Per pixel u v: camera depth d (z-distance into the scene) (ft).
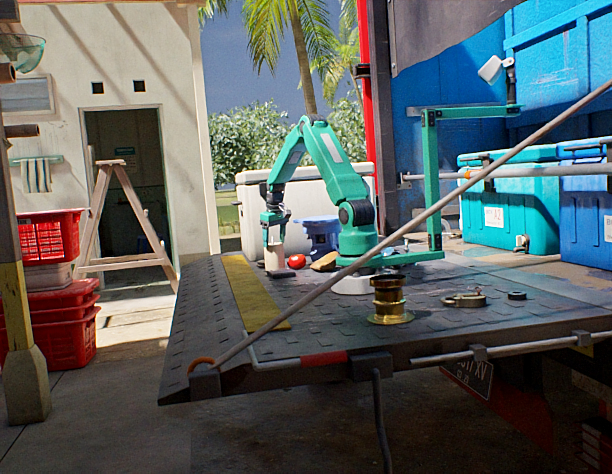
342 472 6.638
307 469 6.769
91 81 19.920
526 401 6.050
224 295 5.557
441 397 8.592
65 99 19.787
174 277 14.969
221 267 7.479
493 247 7.368
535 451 6.775
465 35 6.735
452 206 9.898
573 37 8.080
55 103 19.738
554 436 5.643
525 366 5.767
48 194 19.972
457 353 3.599
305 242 7.889
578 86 7.996
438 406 8.275
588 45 7.770
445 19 7.250
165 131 20.521
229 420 8.354
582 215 5.554
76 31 19.649
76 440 8.076
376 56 9.293
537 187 6.335
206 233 21.141
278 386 3.451
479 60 9.761
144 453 7.511
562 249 5.914
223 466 6.999
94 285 11.870
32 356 8.778
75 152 20.011
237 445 7.533
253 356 3.424
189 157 20.766
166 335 13.530
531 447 6.877
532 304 4.269
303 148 6.027
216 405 8.965
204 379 3.268
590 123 7.887
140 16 19.996
